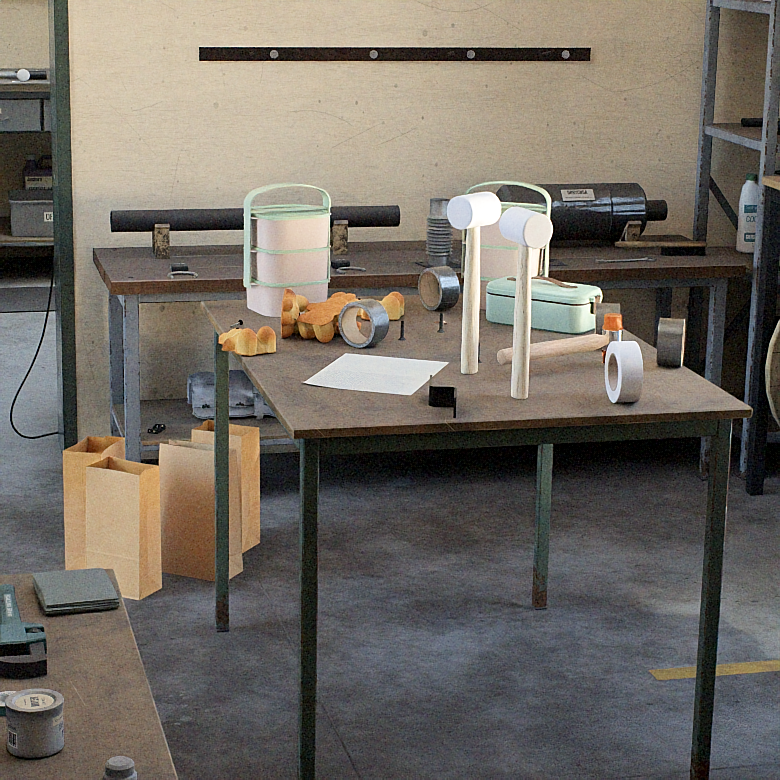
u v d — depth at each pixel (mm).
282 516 5386
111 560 4737
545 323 4142
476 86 5862
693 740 3756
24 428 6212
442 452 6038
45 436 6126
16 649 2889
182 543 4890
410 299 4448
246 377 5615
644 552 5149
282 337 4025
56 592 3118
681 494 5659
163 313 5805
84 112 5604
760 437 5619
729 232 6177
